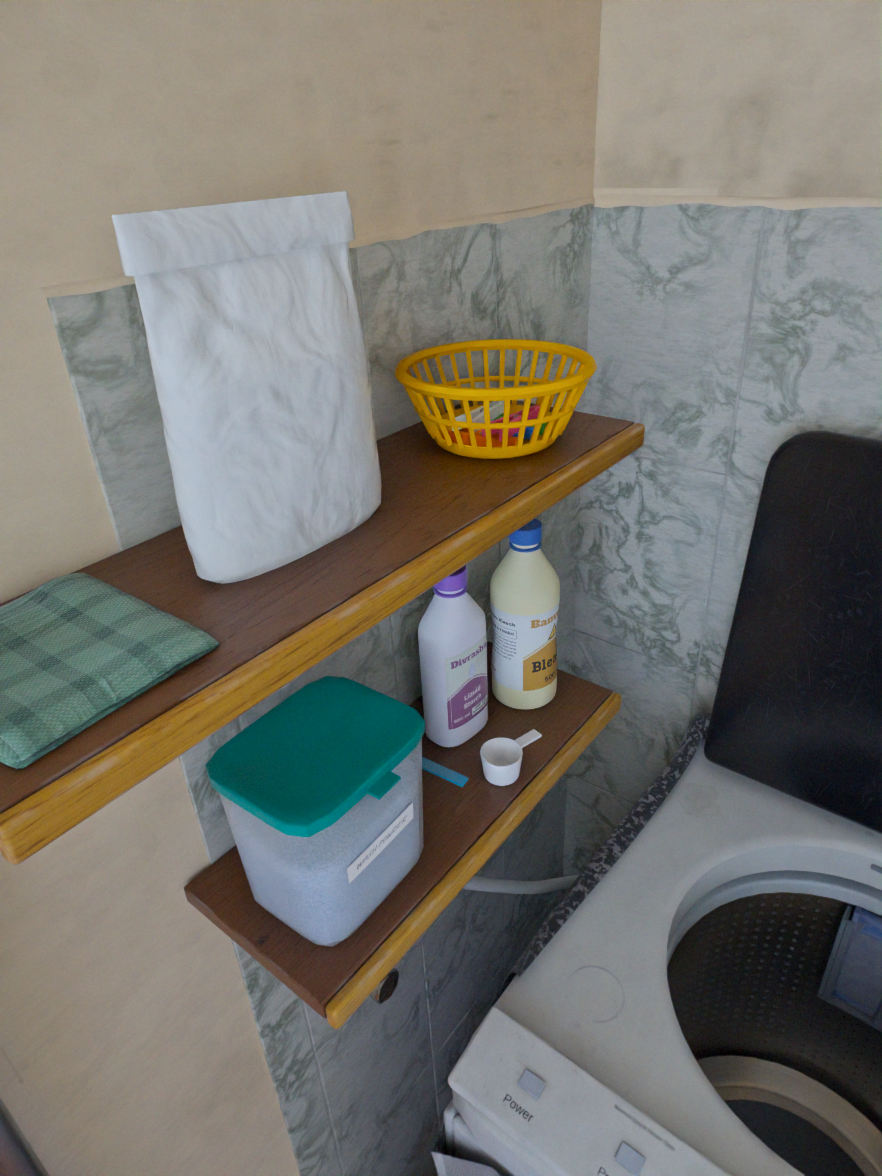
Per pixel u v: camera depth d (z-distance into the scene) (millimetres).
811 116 729
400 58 611
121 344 492
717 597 1005
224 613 453
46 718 364
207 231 411
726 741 941
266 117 532
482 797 745
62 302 457
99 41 436
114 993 647
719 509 952
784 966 1011
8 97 409
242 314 436
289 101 543
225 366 430
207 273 420
